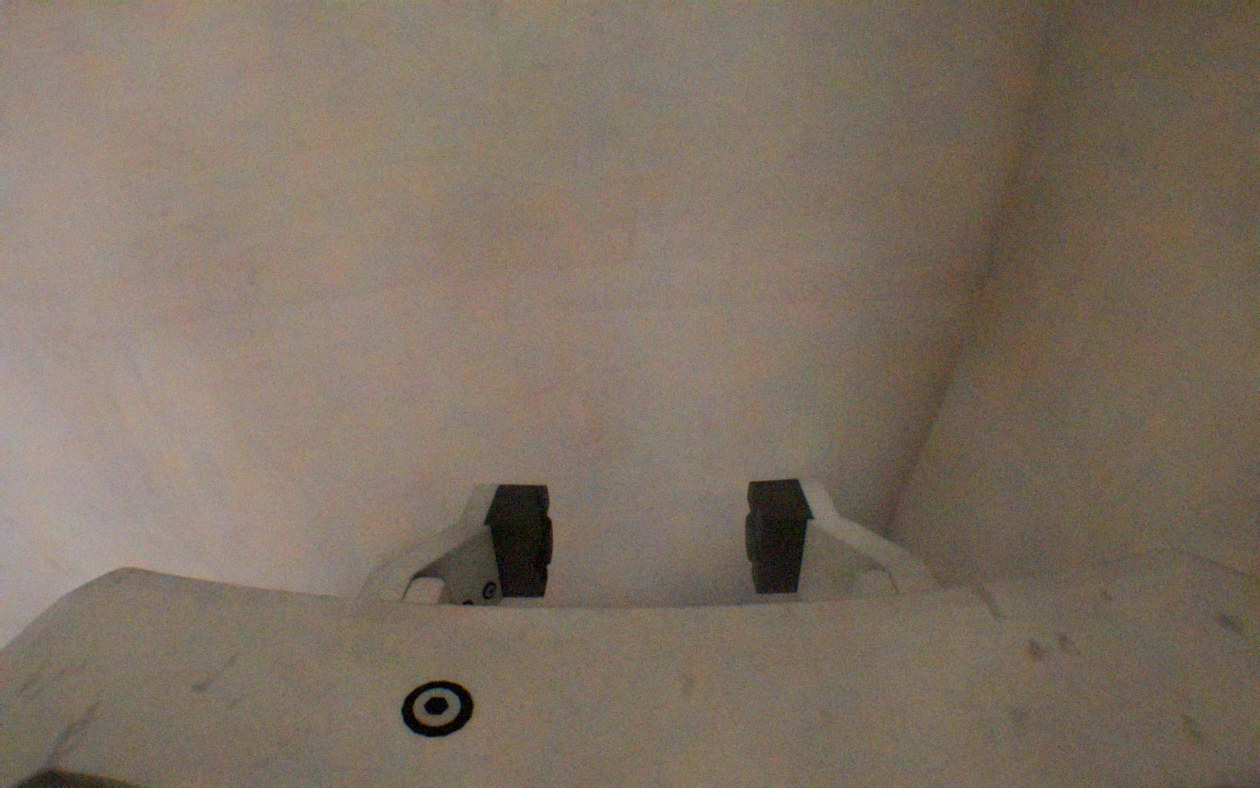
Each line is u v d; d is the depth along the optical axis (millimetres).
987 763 50
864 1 187
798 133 221
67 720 54
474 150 207
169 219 195
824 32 195
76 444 250
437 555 103
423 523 329
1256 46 126
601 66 195
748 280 262
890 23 193
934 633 69
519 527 113
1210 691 51
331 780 53
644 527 362
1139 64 157
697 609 79
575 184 222
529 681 67
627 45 191
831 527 107
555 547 361
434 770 55
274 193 201
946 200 249
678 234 243
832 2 187
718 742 58
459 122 199
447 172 210
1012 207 252
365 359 255
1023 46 200
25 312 198
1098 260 202
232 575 336
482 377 272
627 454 319
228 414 260
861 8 189
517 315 255
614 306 260
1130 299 187
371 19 169
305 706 62
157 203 189
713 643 72
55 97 152
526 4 176
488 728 61
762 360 293
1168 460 174
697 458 330
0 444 238
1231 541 148
